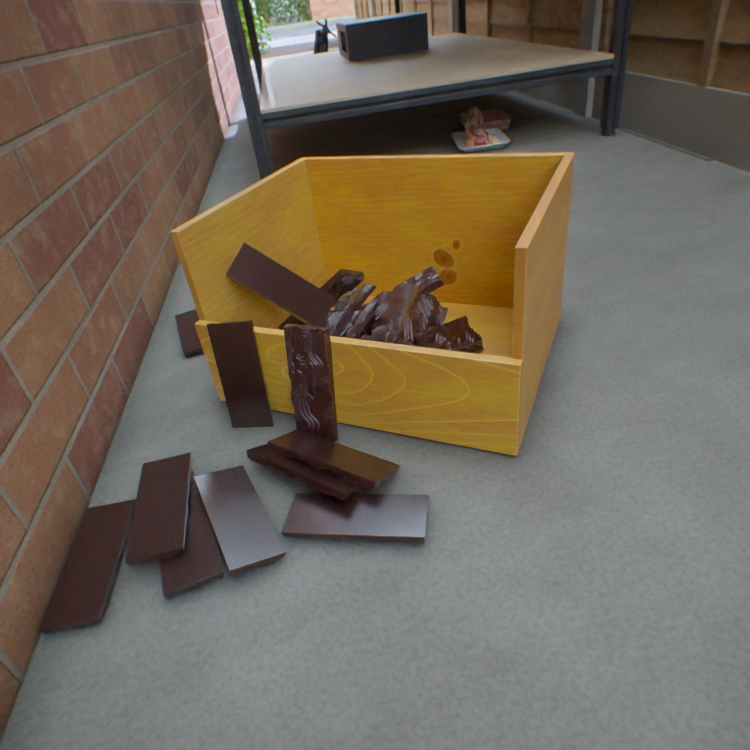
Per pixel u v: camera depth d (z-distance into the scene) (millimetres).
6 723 475
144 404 853
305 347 677
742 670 442
